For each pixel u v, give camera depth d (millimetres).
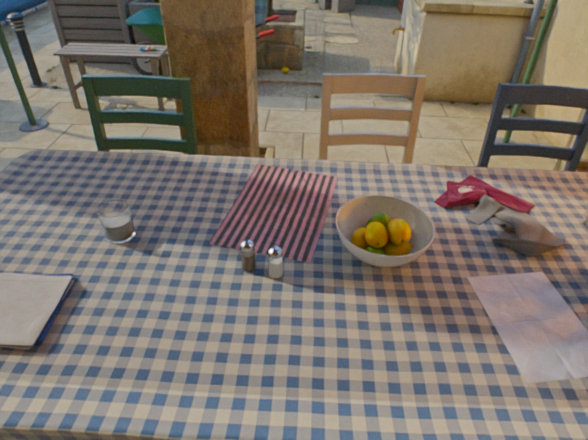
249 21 1645
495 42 3575
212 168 1465
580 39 3002
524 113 3749
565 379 862
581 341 937
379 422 783
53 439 776
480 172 1483
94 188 1353
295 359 886
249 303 1001
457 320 977
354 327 954
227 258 1118
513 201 1348
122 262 1095
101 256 1110
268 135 3282
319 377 854
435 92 3860
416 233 1145
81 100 3716
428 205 1329
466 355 903
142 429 754
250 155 1866
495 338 940
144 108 3614
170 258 1112
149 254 1122
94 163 1471
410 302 1016
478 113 3722
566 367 884
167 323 948
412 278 1079
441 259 1137
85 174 1416
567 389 845
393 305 1007
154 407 794
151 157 1500
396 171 1477
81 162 1473
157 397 811
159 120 1675
